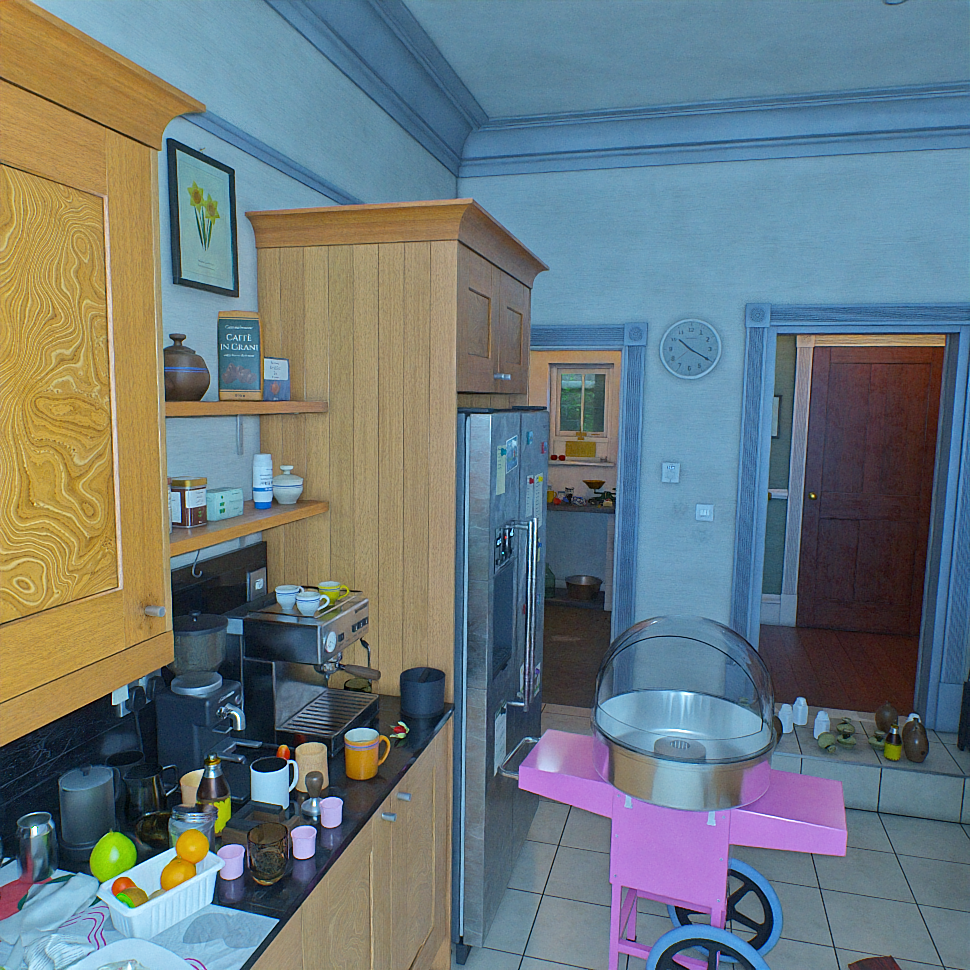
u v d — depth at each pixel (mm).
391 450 2283
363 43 2868
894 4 2647
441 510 2262
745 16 2765
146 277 1384
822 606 5483
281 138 2433
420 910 2190
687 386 3951
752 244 3792
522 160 4020
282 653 1941
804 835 2057
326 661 1950
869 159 3612
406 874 2039
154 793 1632
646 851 2219
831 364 5299
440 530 2269
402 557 2312
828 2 2653
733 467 3935
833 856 3113
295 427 2360
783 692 4281
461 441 2268
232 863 1447
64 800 1477
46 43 1116
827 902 2823
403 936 2039
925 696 3843
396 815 1855
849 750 3570
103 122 1260
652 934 2644
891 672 4621
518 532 2662
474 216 2192
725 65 3177
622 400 4048
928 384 5151
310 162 2618
